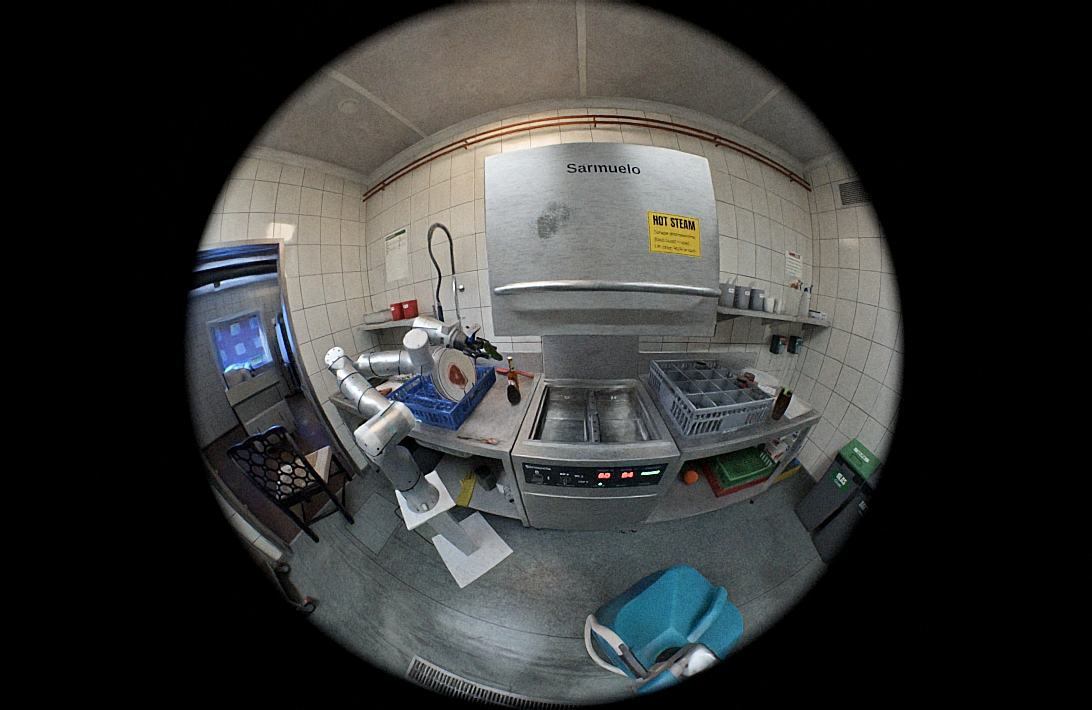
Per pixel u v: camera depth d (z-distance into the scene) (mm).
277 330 1683
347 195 834
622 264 405
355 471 1090
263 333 1481
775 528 381
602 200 360
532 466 643
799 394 813
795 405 507
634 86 416
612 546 766
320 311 874
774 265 732
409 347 603
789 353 882
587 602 457
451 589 490
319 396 857
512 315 489
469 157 878
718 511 744
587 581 577
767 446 793
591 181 346
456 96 483
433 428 756
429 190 989
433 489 583
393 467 432
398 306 1138
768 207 594
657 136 646
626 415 946
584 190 358
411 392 1018
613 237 387
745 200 647
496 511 915
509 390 917
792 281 612
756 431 495
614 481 615
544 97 596
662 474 574
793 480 578
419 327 667
